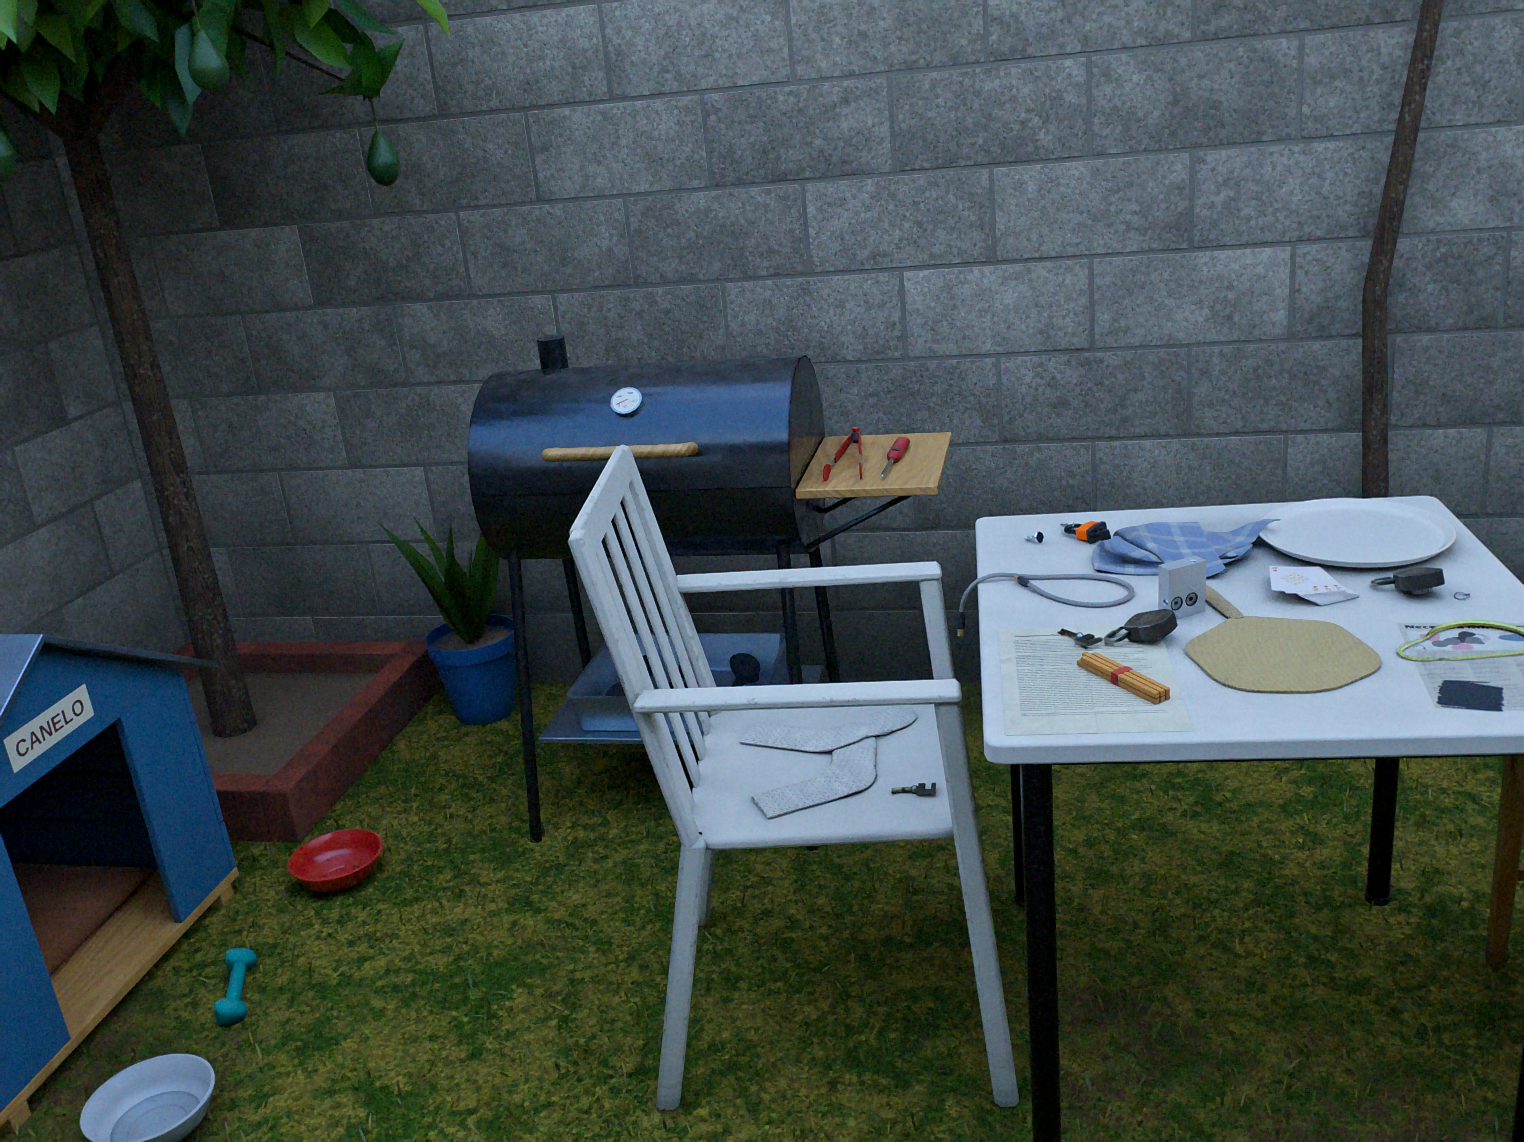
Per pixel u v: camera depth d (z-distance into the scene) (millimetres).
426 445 3364
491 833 2888
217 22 2439
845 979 2332
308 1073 2245
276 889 2769
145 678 2510
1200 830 2640
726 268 3051
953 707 1818
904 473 2525
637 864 2724
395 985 2439
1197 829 2644
